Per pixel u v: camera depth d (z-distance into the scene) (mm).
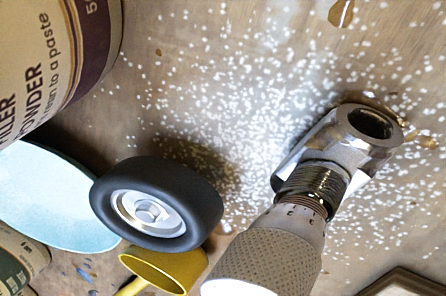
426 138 182
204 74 203
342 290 269
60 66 171
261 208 248
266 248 128
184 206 200
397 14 156
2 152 296
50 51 161
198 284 327
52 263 399
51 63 165
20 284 363
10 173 314
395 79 171
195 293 338
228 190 248
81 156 278
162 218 222
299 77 186
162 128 236
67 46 169
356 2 158
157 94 221
